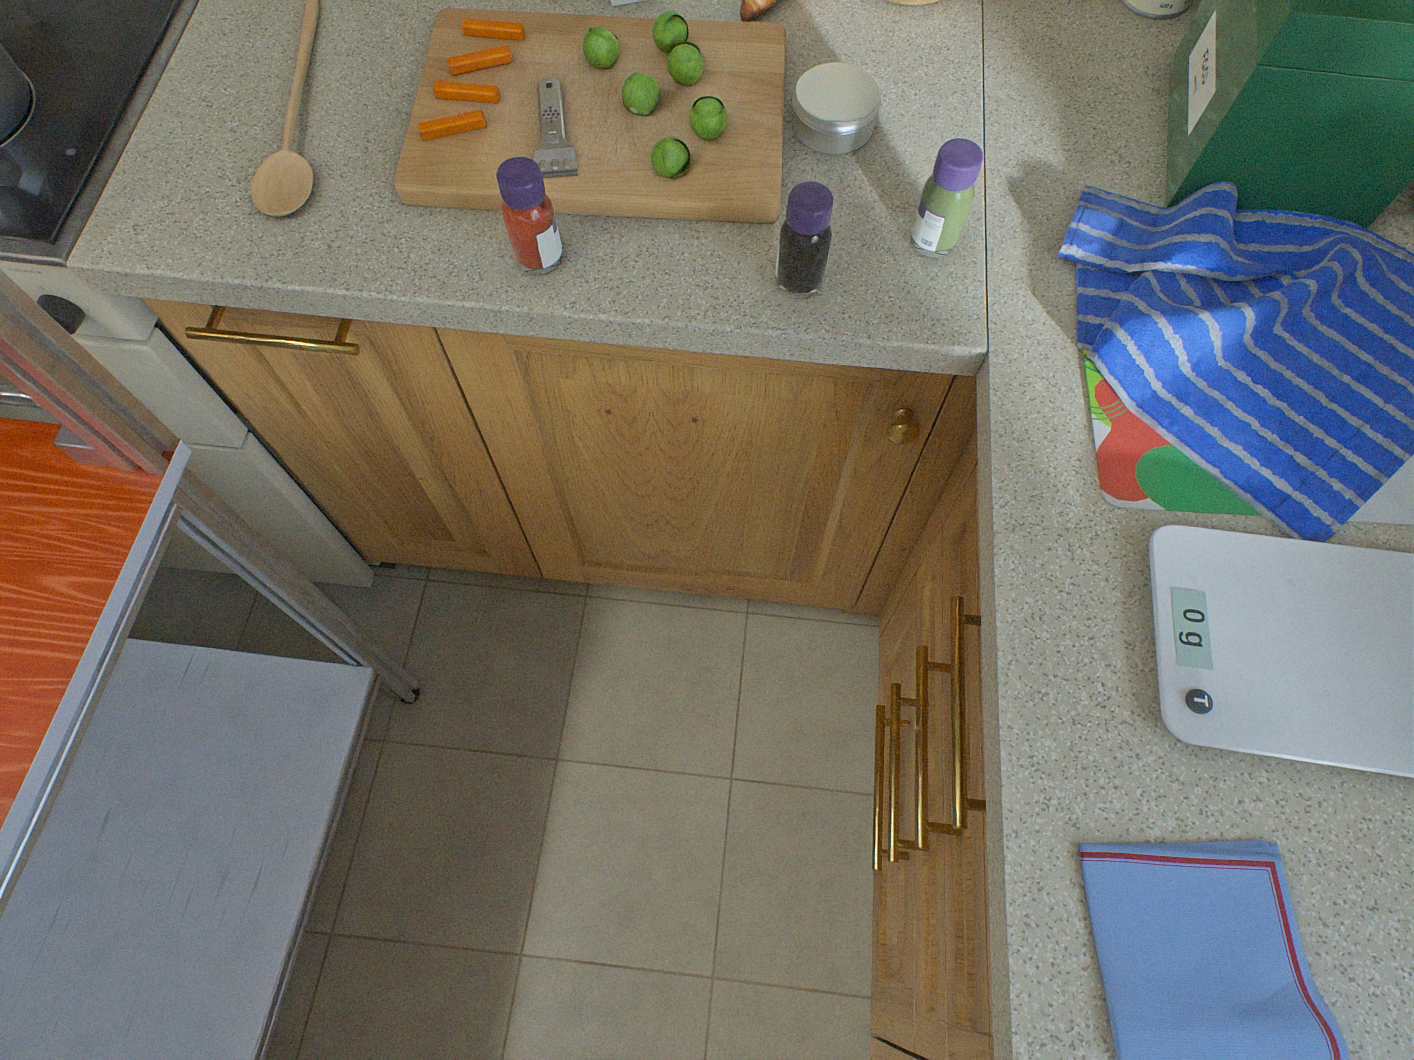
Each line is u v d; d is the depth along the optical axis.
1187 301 0.792
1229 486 0.724
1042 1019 0.571
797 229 0.739
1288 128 0.762
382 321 0.845
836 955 1.410
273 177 0.861
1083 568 0.700
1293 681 0.644
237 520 0.971
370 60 0.938
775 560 1.342
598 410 1.016
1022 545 0.708
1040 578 0.696
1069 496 0.726
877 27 0.962
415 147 0.857
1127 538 0.711
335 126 0.898
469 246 0.835
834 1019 1.374
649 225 0.847
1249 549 0.687
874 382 0.911
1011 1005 0.574
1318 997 0.568
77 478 0.830
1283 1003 0.564
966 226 0.847
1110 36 0.955
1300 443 0.741
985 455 0.762
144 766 1.306
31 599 0.780
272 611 1.649
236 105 0.909
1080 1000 0.575
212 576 1.677
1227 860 0.603
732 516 1.224
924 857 1.017
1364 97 0.728
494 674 1.599
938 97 0.918
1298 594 0.672
